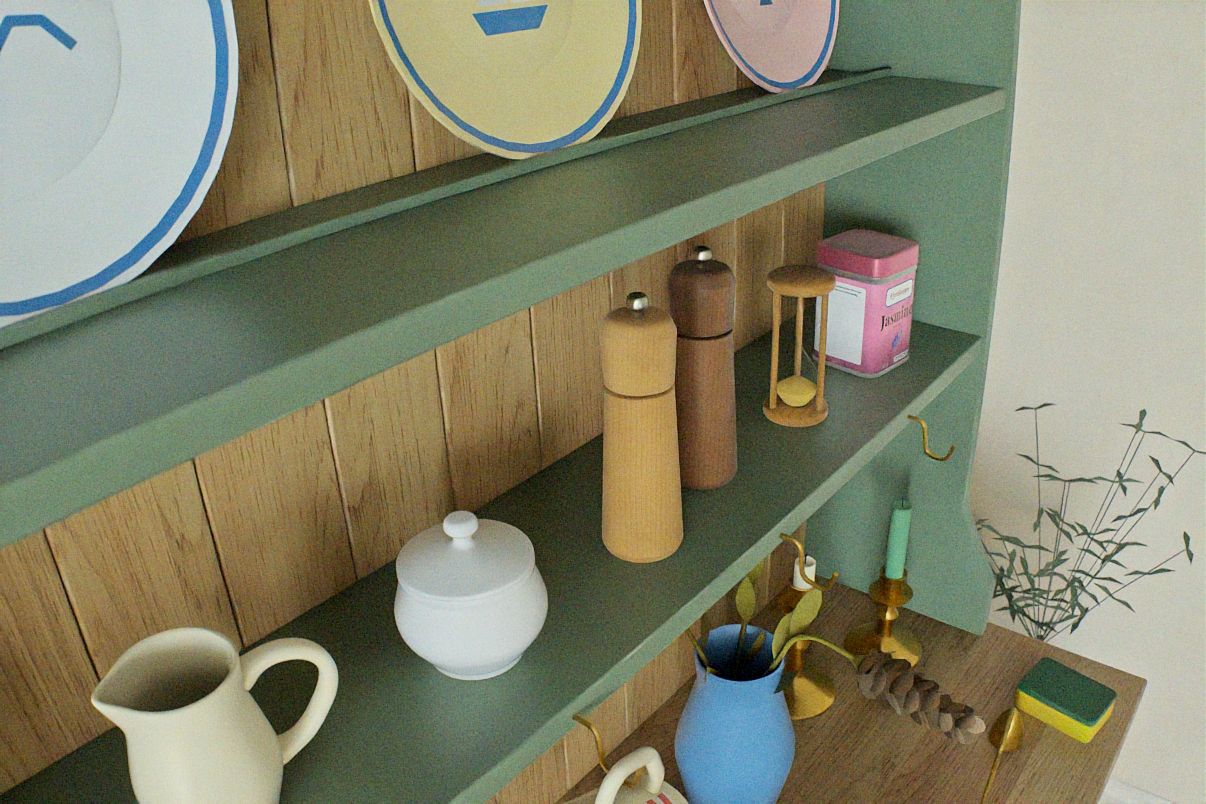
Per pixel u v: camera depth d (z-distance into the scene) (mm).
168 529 522
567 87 630
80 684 497
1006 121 878
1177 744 1612
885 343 889
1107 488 1554
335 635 594
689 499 722
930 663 1071
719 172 560
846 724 995
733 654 873
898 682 694
